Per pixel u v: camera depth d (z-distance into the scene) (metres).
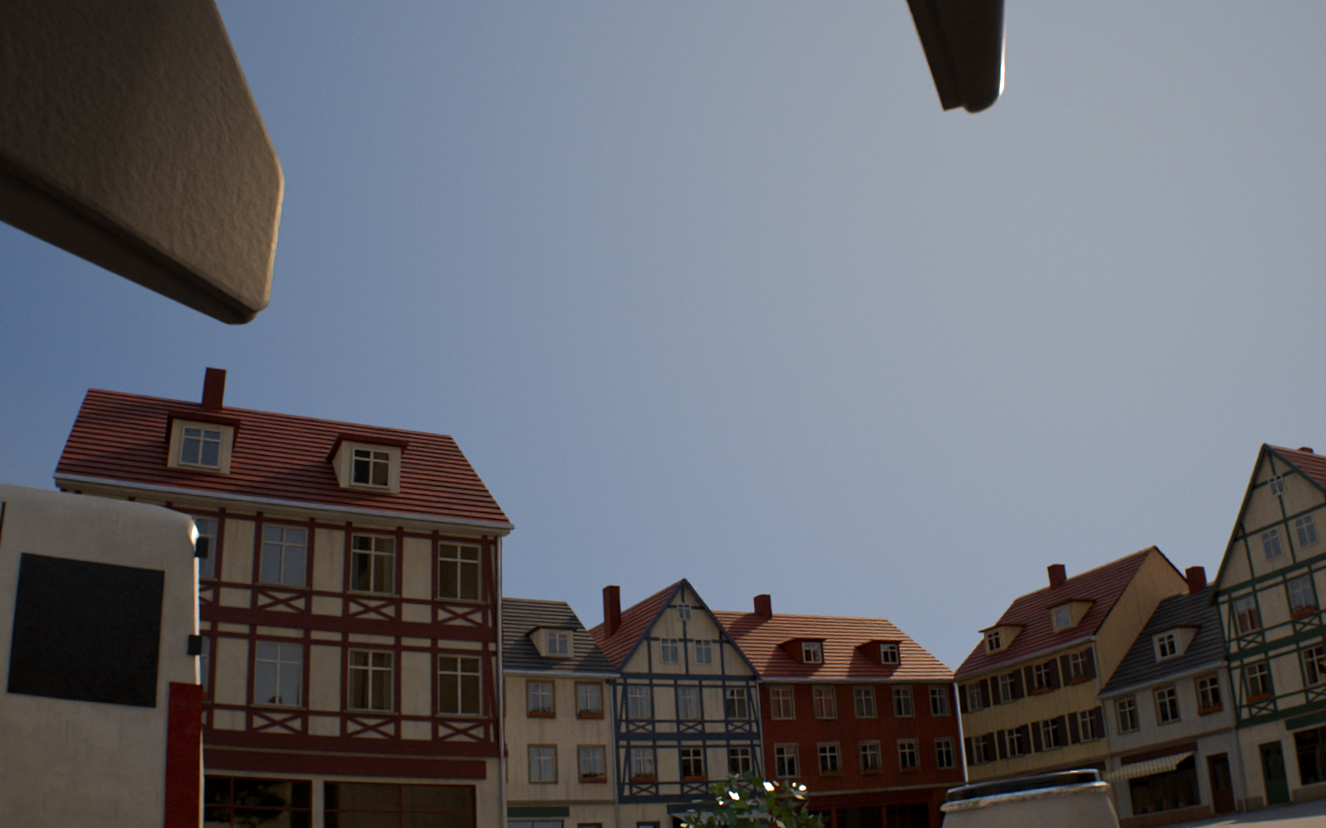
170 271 0.062
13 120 0.051
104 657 4.290
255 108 0.071
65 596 4.291
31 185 0.053
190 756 4.324
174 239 0.061
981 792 2.616
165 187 0.061
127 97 0.059
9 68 0.051
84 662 4.236
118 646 4.340
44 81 0.053
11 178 0.051
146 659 4.385
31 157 0.052
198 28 0.066
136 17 0.060
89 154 0.056
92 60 0.057
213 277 0.064
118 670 4.302
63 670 4.174
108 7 0.058
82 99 0.056
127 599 4.435
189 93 0.064
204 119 0.065
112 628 4.354
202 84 0.066
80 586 4.342
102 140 0.057
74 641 4.244
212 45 0.067
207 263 0.064
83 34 0.056
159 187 0.061
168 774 4.245
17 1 0.052
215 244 0.065
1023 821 2.516
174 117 0.063
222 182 0.066
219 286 0.065
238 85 0.069
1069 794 2.548
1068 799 2.539
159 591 4.524
